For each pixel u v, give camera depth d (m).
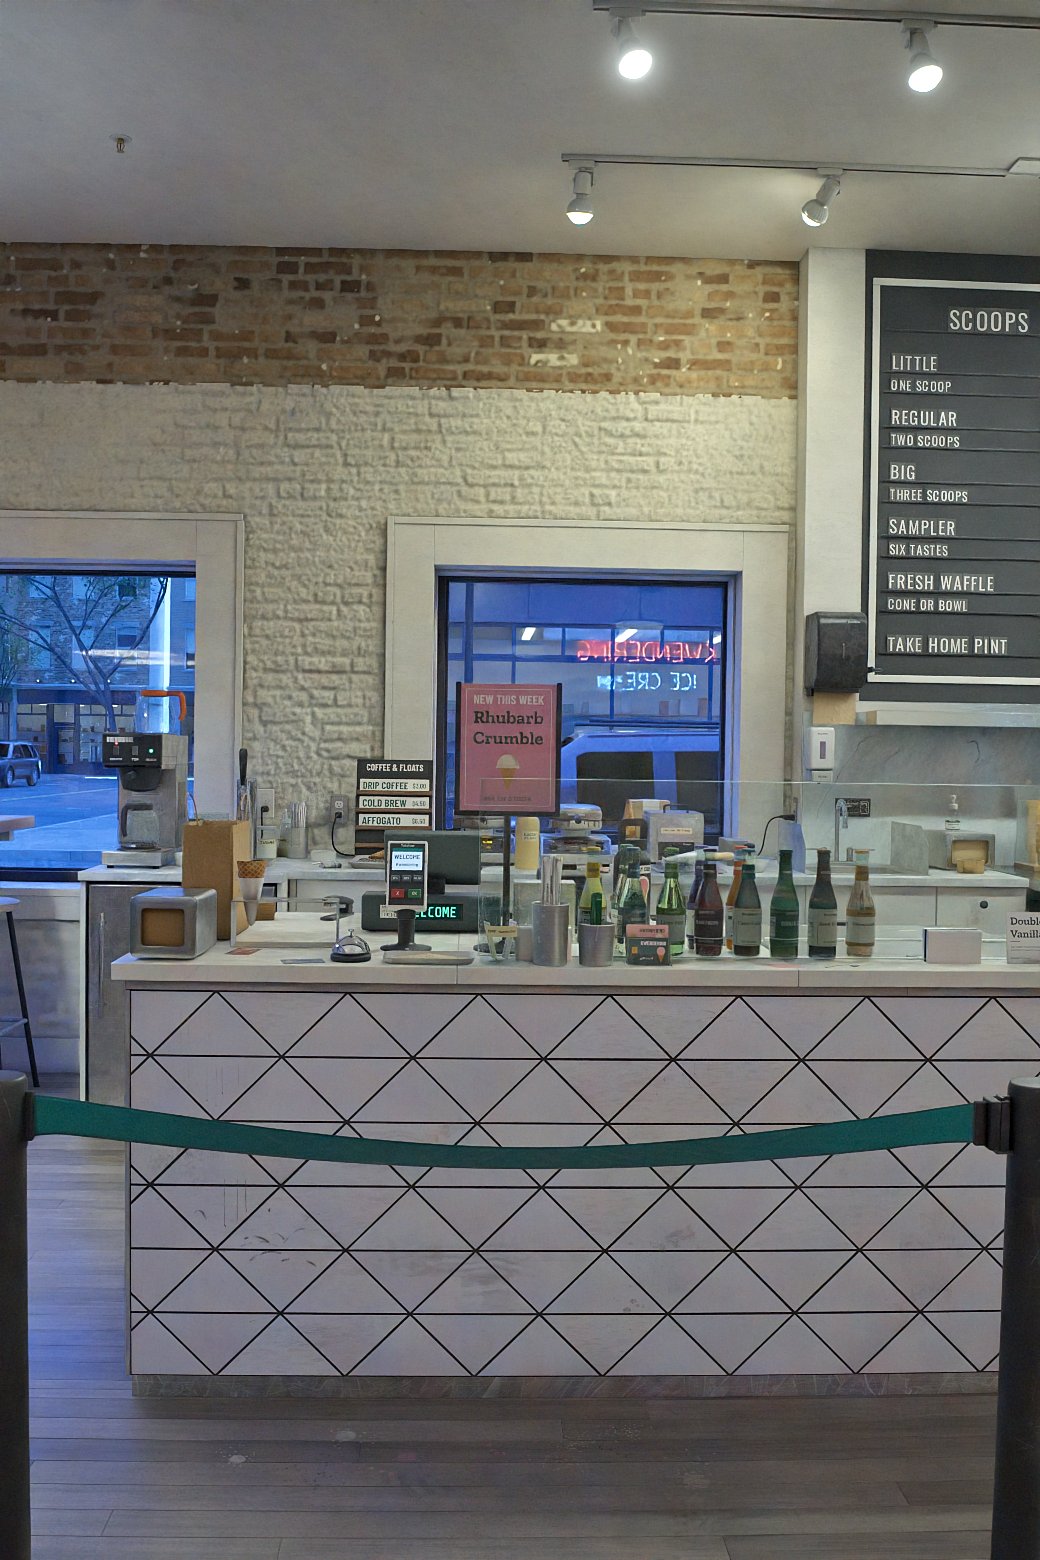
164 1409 2.716
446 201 5.026
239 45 3.899
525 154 4.614
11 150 4.604
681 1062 2.746
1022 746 5.476
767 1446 2.607
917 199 4.921
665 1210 2.753
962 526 5.459
